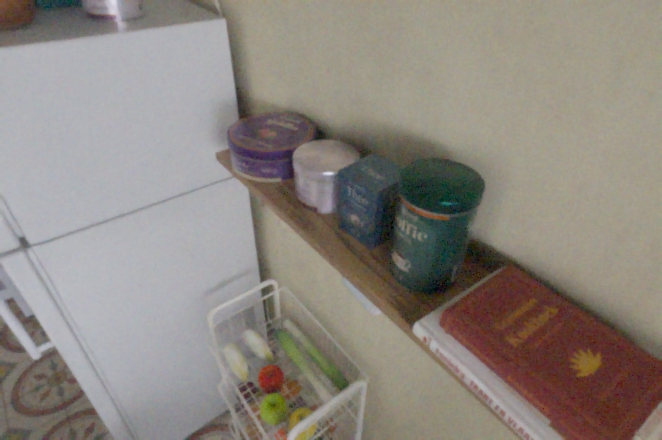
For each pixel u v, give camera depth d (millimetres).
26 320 2248
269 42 950
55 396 1920
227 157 938
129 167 1025
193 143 1096
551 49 479
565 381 460
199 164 1138
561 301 548
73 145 926
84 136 930
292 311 1500
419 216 547
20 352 2097
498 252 647
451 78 598
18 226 964
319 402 1638
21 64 804
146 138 1015
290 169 852
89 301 1145
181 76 992
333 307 1207
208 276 1366
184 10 1039
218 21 982
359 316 1098
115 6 929
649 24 404
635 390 454
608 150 471
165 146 1054
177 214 1175
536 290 562
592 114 470
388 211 679
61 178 945
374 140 783
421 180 558
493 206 622
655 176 446
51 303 1082
